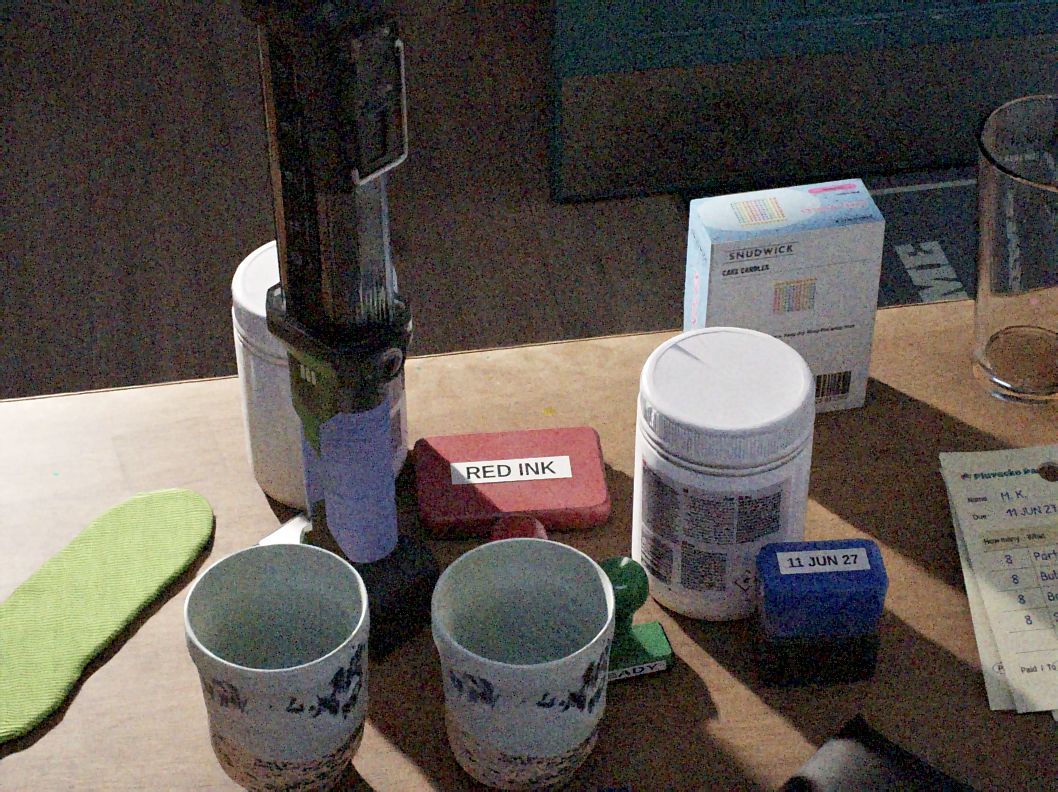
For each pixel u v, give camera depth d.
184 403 1.183
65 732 1.003
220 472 1.140
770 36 2.827
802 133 2.927
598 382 1.195
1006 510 1.076
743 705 1.013
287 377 1.057
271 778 0.940
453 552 1.092
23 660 1.033
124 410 1.179
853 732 0.974
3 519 1.113
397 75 0.858
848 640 1.002
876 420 1.168
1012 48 2.896
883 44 2.863
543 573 0.961
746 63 2.844
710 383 1.003
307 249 0.912
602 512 1.094
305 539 1.033
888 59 2.876
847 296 1.126
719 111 2.884
